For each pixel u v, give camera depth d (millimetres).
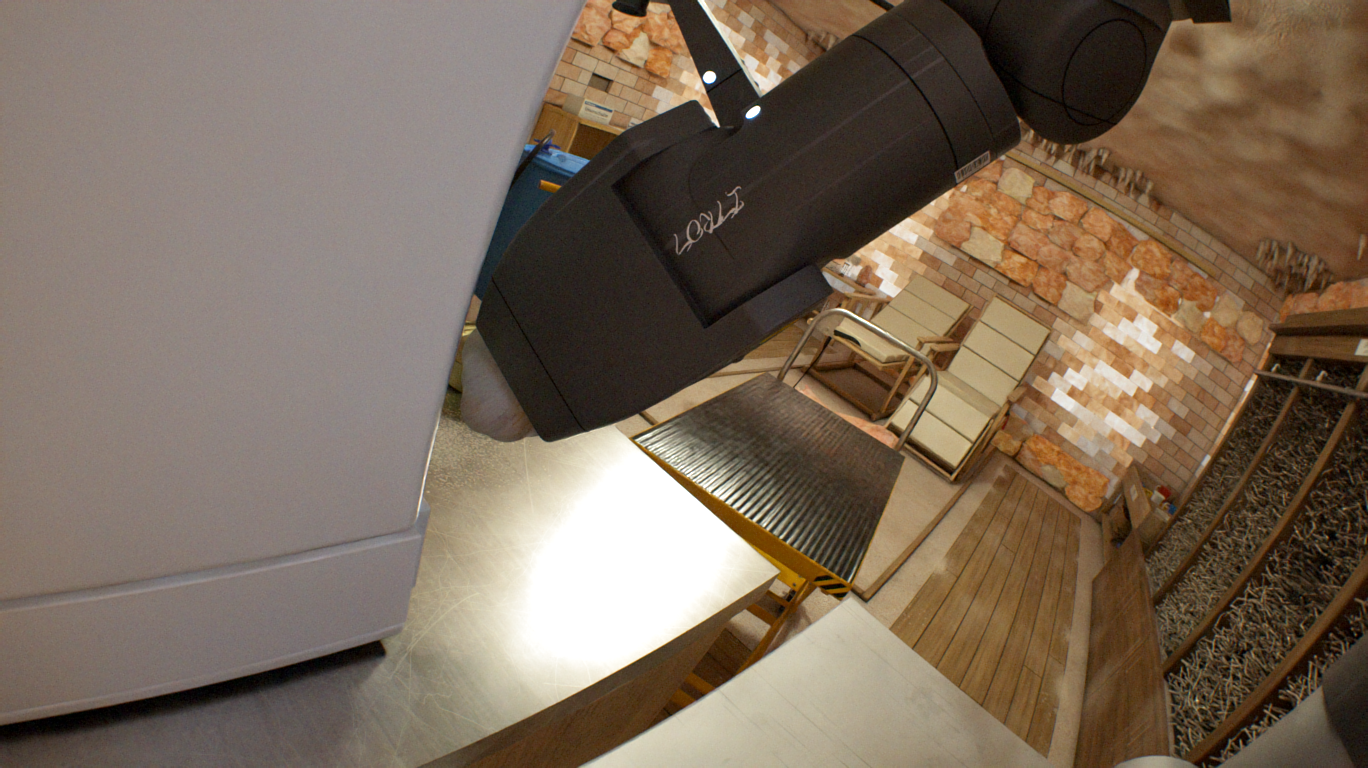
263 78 91
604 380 203
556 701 246
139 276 90
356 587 196
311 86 101
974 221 4452
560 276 203
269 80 92
